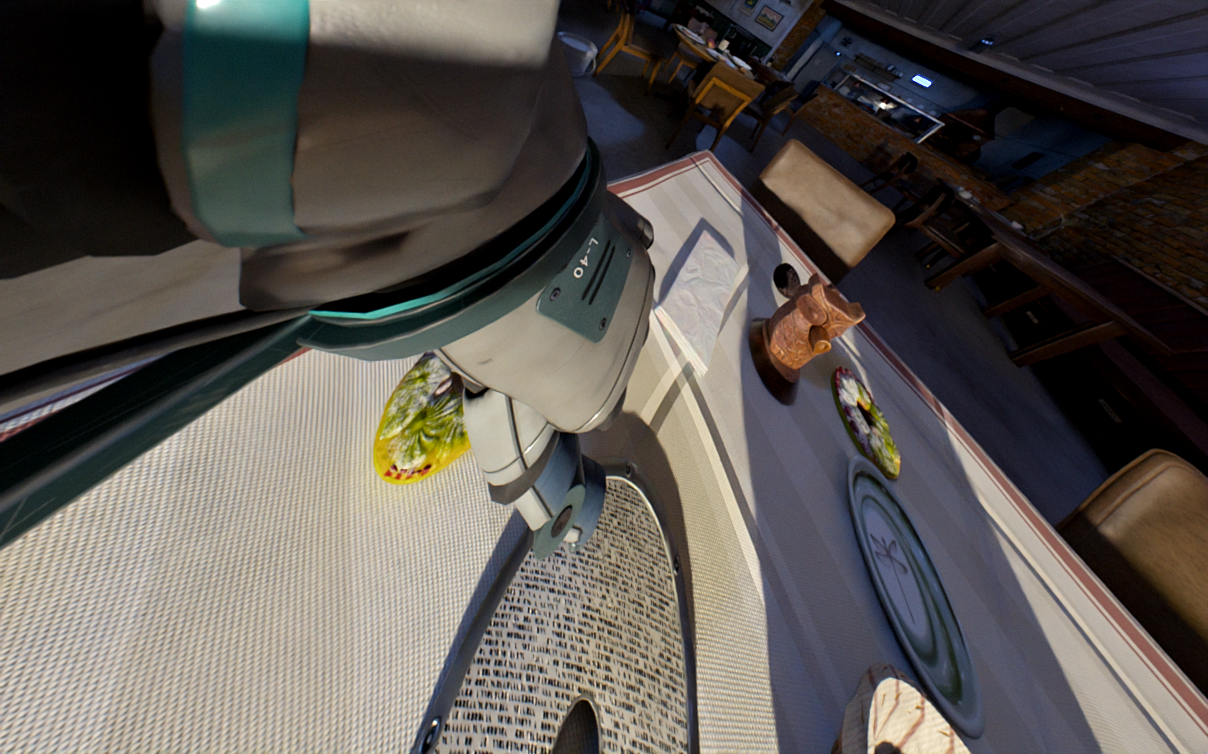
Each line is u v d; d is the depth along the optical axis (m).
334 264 0.053
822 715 0.261
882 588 0.306
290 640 0.191
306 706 0.185
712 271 0.450
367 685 0.192
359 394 0.238
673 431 0.303
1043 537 0.478
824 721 0.261
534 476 0.118
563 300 0.102
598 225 0.119
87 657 0.179
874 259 2.506
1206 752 0.418
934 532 0.391
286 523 0.205
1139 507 0.700
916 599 0.331
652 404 0.307
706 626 0.251
